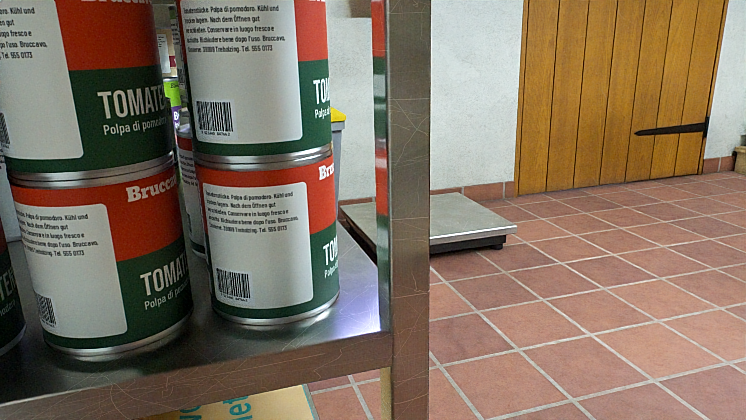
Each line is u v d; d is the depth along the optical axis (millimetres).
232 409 600
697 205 2332
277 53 354
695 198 2426
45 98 323
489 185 2445
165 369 354
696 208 2295
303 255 398
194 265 513
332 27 2063
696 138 2729
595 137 2550
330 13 2047
